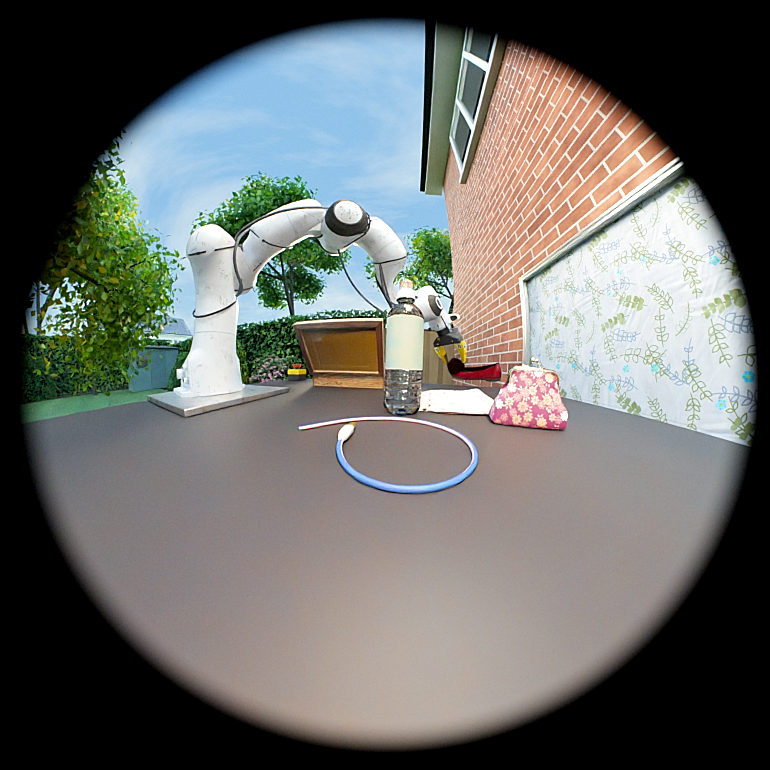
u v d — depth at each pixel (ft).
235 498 0.211
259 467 0.325
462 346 2.119
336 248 1.279
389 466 0.405
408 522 0.228
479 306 4.721
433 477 0.356
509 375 0.714
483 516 0.223
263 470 0.318
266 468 0.329
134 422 0.289
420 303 1.778
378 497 0.290
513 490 0.275
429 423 0.719
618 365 0.815
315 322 1.419
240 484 0.251
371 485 0.316
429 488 0.300
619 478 0.179
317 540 0.178
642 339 0.528
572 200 0.763
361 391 1.652
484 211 3.129
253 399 0.987
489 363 4.244
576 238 0.918
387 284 1.667
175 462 0.226
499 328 3.622
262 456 0.375
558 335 1.685
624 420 0.544
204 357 0.800
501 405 0.706
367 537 0.196
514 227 2.193
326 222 0.948
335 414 0.838
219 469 0.272
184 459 0.251
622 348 0.754
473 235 4.267
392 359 0.836
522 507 0.221
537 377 0.635
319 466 0.378
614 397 0.863
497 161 1.656
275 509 0.218
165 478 0.167
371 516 0.240
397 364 0.823
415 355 0.822
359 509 0.254
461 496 0.284
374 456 0.453
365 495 0.293
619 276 0.611
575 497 0.196
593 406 1.027
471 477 0.345
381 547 0.179
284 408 0.874
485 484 0.312
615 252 0.554
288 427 0.607
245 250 0.916
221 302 0.823
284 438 0.507
